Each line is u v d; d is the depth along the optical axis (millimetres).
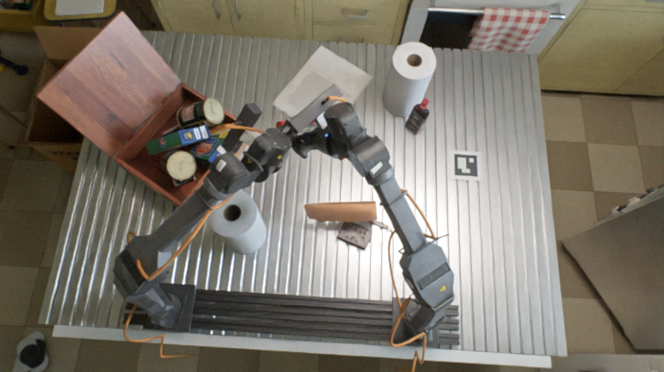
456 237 1418
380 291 1374
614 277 1859
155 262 894
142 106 1406
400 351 1313
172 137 1313
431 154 1504
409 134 1526
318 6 1840
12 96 2357
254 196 1451
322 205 1306
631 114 2376
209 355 1976
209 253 1391
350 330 1297
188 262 1393
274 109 1549
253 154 876
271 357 1978
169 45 1622
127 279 923
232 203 1202
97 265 1386
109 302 1341
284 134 914
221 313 1307
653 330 1788
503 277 1393
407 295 1360
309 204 1305
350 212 1311
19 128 2301
